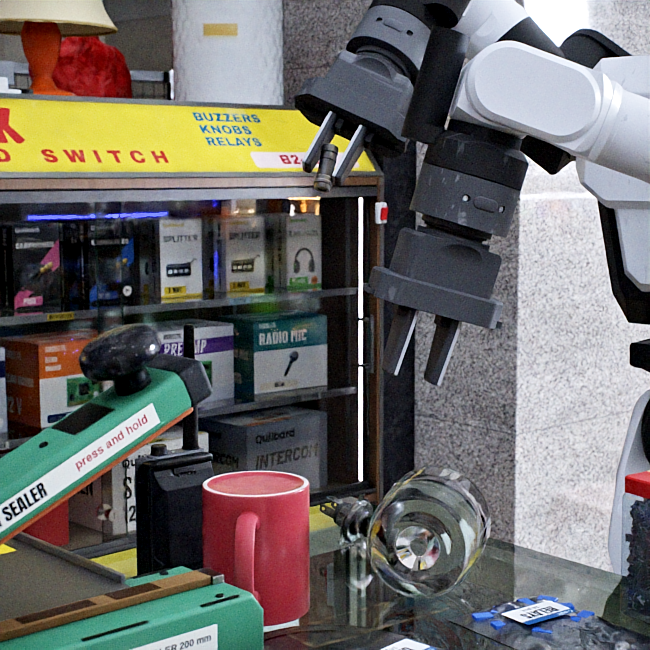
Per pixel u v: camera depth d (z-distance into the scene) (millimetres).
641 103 1104
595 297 2753
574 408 2741
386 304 2740
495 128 1095
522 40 1586
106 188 2258
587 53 1605
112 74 2985
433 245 1104
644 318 1504
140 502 1038
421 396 2812
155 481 1024
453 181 1090
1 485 759
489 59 1062
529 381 2634
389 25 1315
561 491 2738
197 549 1047
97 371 800
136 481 1042
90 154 2268
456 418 2740
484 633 946
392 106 1303
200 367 835
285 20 3037
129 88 3050
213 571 886
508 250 2594
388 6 1328
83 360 807
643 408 1555
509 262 2595
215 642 841
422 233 1103
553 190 2627
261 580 958
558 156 1588
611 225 1487
